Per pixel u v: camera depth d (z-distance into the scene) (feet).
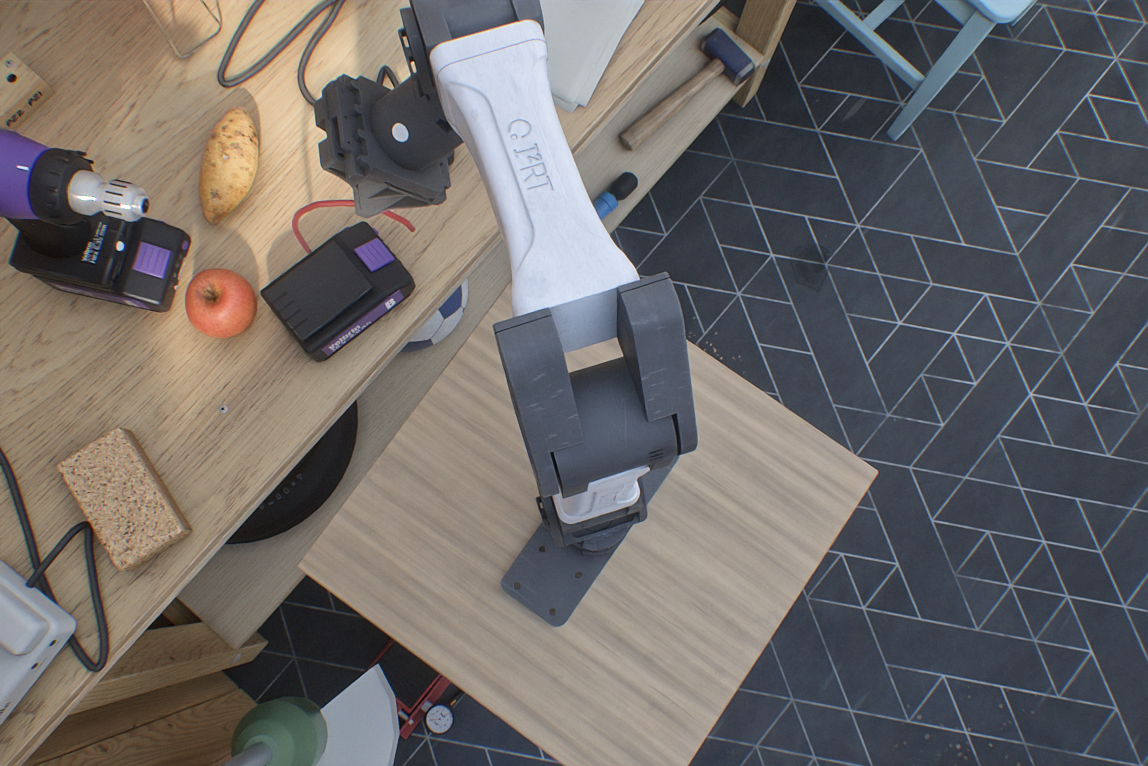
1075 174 6.527
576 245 1.618
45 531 2.967
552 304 1.578
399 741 5.815
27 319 3.085
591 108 3.242
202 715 5.032
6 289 3.101
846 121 6.571
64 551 2.957
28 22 3.267
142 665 4.114
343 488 5.403
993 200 6.485
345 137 2.199
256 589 5.298
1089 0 6.760
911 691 5.910
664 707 2.907
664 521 3.006
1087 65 6.671
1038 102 6.617
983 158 6.538
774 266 6.380
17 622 2.661
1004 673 5.937
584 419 1.703
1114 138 6.577
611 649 2.935
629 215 6.429
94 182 2.384
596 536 2.757
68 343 3.073
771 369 6.256
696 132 5.814
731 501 3.020
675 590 2.969
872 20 6.052
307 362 3.073
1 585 2.738
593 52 3.256
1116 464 6.178
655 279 1.574
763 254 6.394
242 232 3.147
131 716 4.406
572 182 1.675
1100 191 6.508
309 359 3.075
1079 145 6.565
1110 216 6.477
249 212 3.159
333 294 2.919
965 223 6.453
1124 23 6.732
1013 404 6.238
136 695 4.639
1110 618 6.005
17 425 3.024
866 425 6.200
